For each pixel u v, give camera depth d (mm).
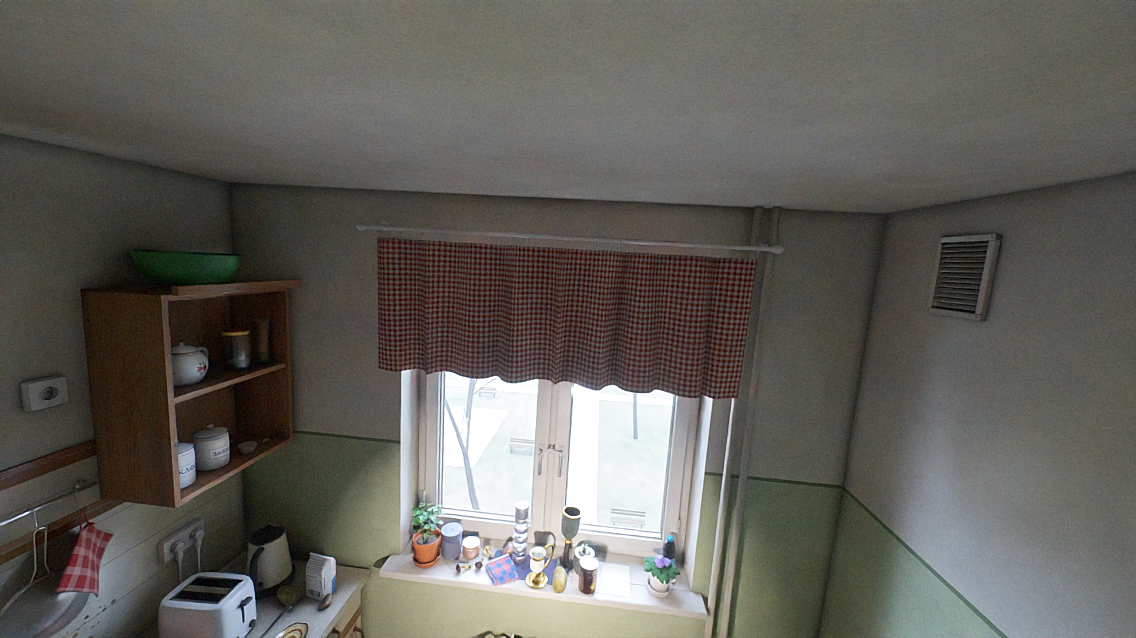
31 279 1072
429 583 1756
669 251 1491
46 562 1137
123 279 1279
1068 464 823
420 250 1489
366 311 1628
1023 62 412
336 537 1771
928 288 1204
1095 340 793
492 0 363
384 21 407
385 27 418
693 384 1415
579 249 1444
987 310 1017
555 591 1588
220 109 713
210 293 1243
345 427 1701
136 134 927
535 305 1484
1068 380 834
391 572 1655
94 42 490
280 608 1539
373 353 1648
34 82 636
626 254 1452
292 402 1709
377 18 403
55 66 569
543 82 526
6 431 1046
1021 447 915
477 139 802
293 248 1624
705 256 1371
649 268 1378
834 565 1554
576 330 1489
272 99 648
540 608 1721
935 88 478
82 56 531
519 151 873
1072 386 826
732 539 1553
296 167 1207
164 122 815
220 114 741
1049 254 886
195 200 1487
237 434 1693
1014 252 961
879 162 793
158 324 1164
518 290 1425
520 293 1433
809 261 1450
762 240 1456
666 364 1461
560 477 1791
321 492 1750
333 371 1674
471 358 1483
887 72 448
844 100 525
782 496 1565
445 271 1496
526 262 1441
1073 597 799
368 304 1624
